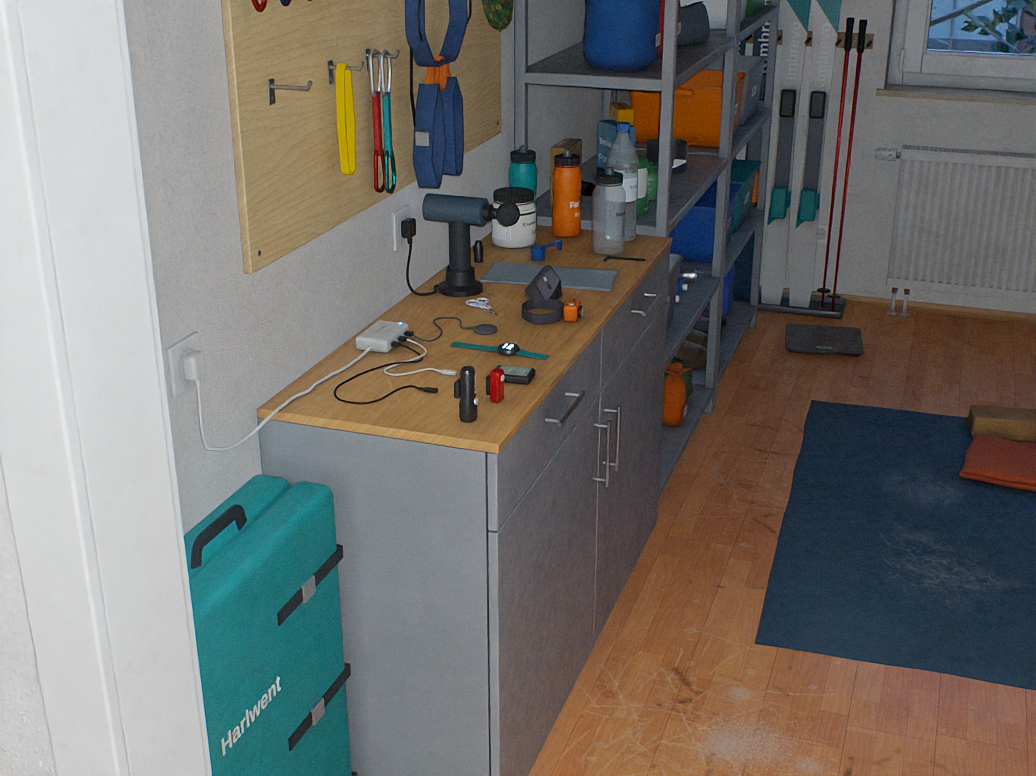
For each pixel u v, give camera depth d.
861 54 5.087
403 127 2.685
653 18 3.277
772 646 3.136
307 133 2.292
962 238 5.150
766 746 2.784
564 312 2.646
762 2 4.619
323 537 2.179
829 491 3.885
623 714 2.889
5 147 0.898
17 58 0.876
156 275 1.935
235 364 2.190
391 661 2.355
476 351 2.500
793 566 3.479
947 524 3.693
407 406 2.253
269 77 2.141
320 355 2.493
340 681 2.315
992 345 5.052
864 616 3.249
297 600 2.108
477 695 2.318
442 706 2.355
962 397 4.569
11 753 1.167
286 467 2.270
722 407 4.489
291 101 2.222
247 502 2.133
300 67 2.237
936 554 3.536
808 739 2.805
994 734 2.817
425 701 2.364
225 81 2.048
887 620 3.232
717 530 3.675
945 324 5.278
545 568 2.498
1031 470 3.924
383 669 2.369
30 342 0.957
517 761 2.482
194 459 2.104
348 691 2.418
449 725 2.366
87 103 0.953
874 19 5.068
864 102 5.197
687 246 4.379
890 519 3.722
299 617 2.130
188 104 1.958
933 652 3.100
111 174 0.991
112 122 0.984
